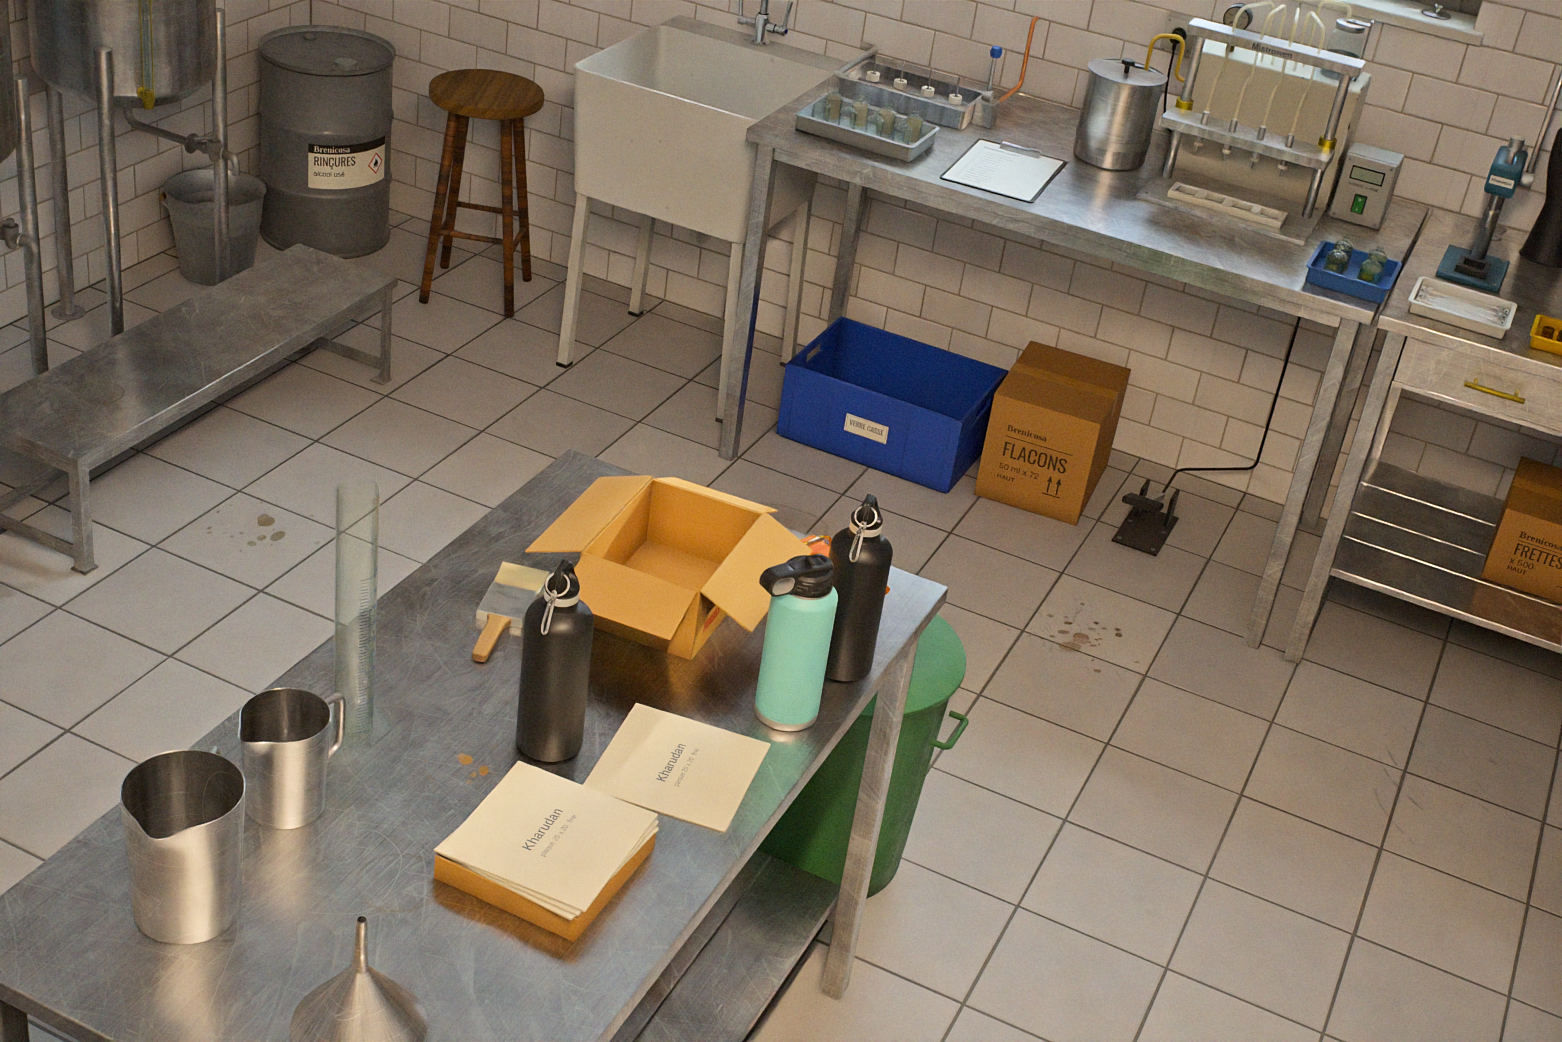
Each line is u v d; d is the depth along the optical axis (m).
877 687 2.859
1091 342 5.280
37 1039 3.176
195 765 2.257
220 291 4.858
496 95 5.367
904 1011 3.472
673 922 2.363
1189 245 4.320
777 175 4.965
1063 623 4.607
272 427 4.916
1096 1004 3.547
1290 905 3.848
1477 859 4.045
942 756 4.114
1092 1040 3.469
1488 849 4.079
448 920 2.318
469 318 5.568
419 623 2.819
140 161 5.471
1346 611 4.813
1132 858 3.909
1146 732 4.278
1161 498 5.022
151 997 2.159
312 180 5.646
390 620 2.817
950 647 3.583
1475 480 4.972
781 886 3.385
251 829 2.409
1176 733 4.289
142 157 5.472
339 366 5.231
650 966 2.295
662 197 4.989
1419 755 4.334
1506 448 4.903
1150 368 5.236
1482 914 3.897
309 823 2.431
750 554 2.876
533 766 2.579
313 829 2.423
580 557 2.817
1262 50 4.386
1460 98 4.599
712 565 3.032
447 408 5.111
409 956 2.261
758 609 2.800
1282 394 5.103
